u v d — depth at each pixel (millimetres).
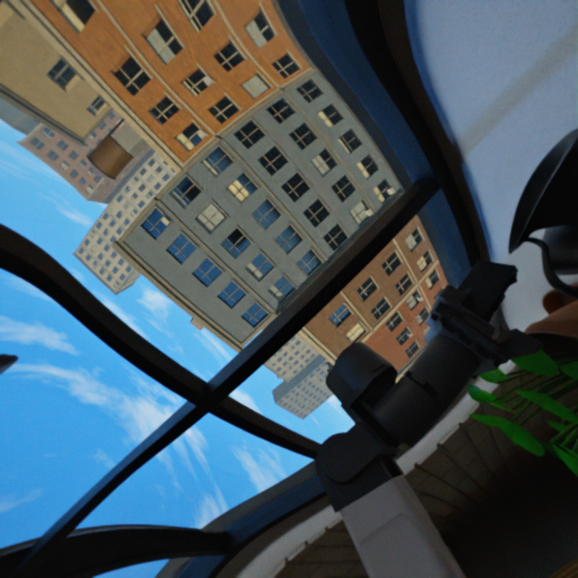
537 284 258
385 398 184
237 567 458
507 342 135
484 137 192
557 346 233
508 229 245
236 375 287
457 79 176
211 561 482
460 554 852
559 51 143
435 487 506
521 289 289
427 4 164
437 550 103
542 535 797
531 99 157
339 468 150
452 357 161
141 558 382
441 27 165
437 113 213
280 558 411
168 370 271
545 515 809
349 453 155
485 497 738
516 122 168
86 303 221
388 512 113
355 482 139
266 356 290
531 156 176
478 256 335
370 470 139
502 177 206
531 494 839
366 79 220
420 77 196
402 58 195
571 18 138
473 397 249
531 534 805
